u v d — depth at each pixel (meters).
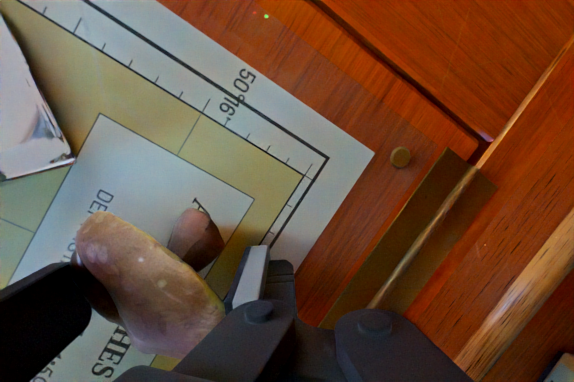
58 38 0.093
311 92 0.111
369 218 0.128
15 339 0.075
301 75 0.109
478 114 0.125
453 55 0.117
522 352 0.165
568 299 0.161
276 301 0.060
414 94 0.118
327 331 0.058
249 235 0.120
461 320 0.129
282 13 0.103
